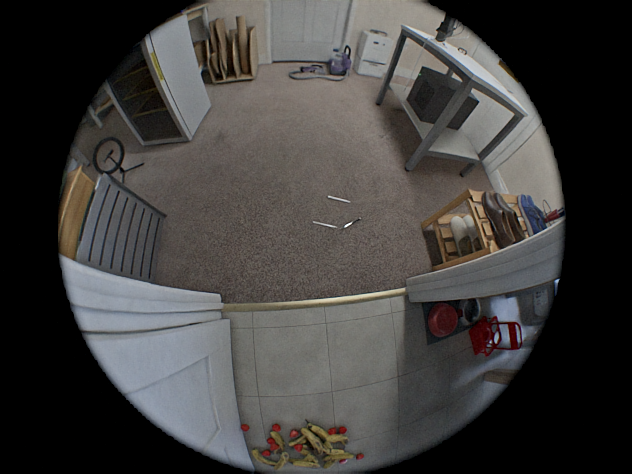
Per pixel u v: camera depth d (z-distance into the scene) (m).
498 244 0.572
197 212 0.949
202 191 1.001
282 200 1.016
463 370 0.702
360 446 0.537
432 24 1.105
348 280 0.877
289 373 0.694
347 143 1.230
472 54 0.977
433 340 0.776
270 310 0.797
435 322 0.767
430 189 1.144
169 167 1.054
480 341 0.759
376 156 1.207
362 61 1.551
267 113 1.304
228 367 0.631
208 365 0.489
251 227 0.942
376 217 1.022
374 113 1.416
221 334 0.637
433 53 0.662
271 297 0.820
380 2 0.998
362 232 0.980
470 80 0.515
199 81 1.042
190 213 0.943
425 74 0.899
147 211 0.782
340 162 1.155
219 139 1.168
